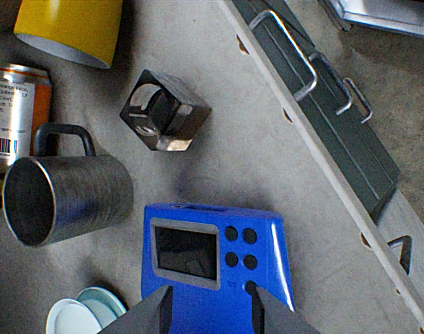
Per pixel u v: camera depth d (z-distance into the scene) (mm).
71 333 354
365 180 493
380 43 1064
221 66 310
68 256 437
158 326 148
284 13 888
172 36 335
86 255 420
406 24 907
